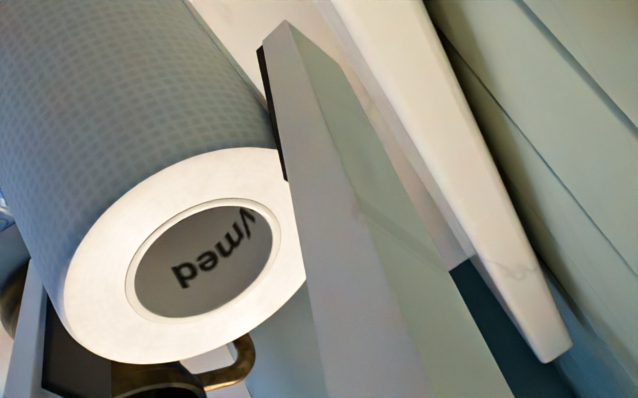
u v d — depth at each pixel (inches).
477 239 13.41
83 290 5.21
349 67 14.12
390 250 4.11
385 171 5.01
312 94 5.04
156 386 12.92
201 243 6.22
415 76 9.92
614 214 8.94
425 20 9.36
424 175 13.99
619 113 6.67
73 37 5.69
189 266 6.11
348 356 3.75
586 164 8.70
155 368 13.07
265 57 5.67
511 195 16.33
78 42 5.65
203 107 5.25
